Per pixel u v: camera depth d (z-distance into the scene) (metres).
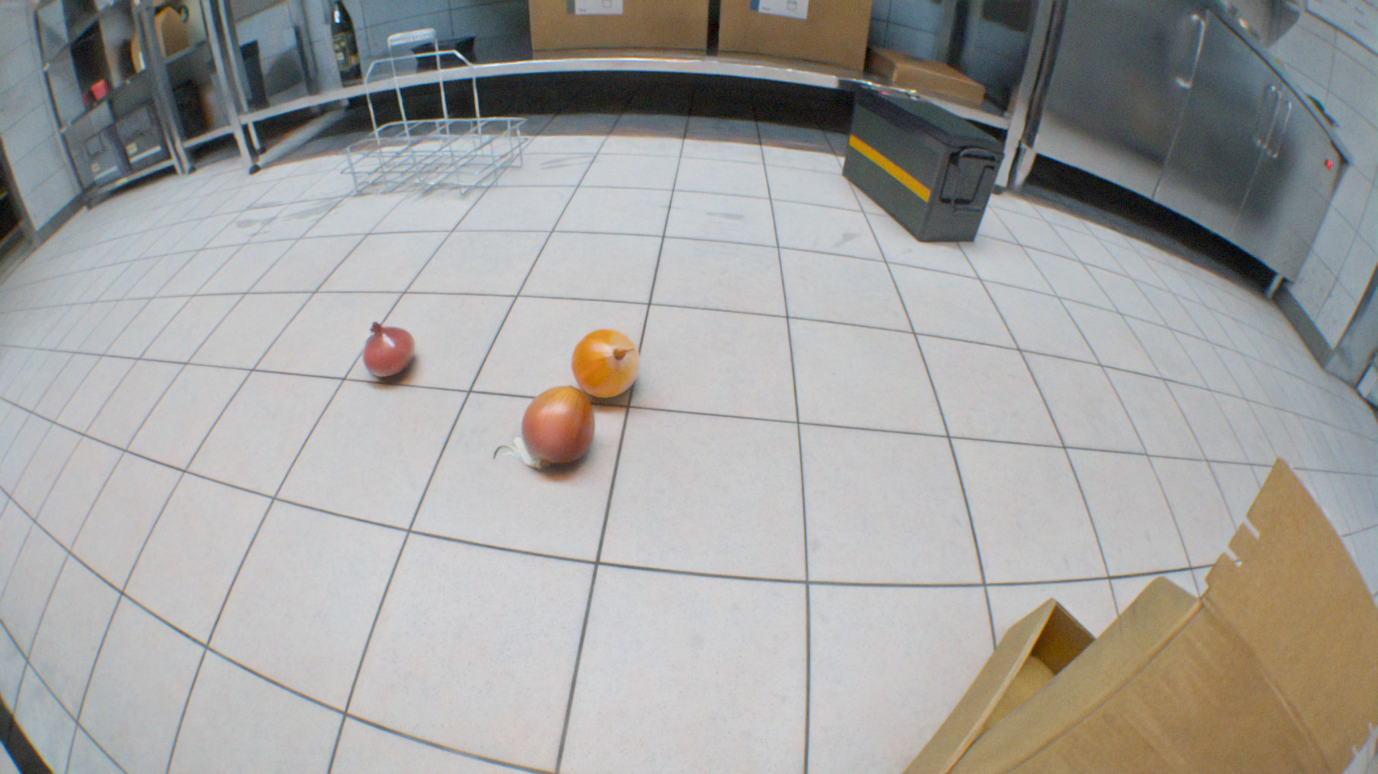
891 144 0.901
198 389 0.633
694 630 0.432
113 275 0.969
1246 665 0.106
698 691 0.394
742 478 0.542
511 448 0.565
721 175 1.073
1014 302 0.785
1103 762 0.160
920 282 0.807
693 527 0.503
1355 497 0.380
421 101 1.695
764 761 0.350
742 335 0.699
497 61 1.124
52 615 0.338
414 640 0.416
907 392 0.629
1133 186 0.963
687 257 0.832
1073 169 1.507
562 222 0.918
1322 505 0.407
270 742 0.326
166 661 0.353
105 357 0.704
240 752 0.312
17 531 0.402
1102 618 0.397
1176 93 0.708
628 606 0.448
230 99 1.116
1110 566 0.437
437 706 0.376
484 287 0.779
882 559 0.473
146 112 1.340
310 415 0.598
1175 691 0.137
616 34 1.163
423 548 0.481
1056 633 0.353
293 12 1.386
